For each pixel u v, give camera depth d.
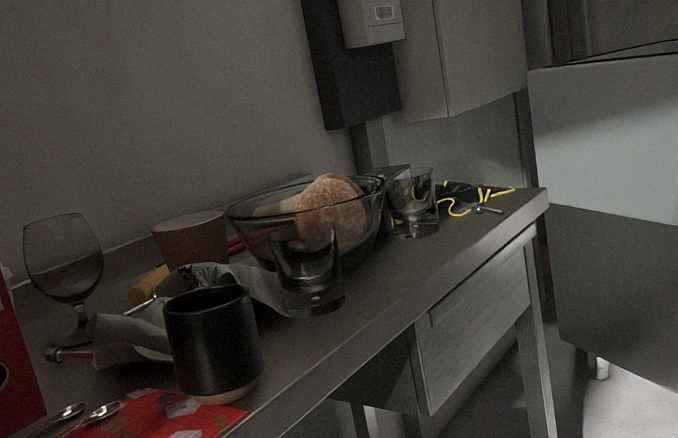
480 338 1.019
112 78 1.106
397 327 0.765
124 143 1.123
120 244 1.099
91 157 1.073
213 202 1.282
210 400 0.589
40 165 1.004
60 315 0.972
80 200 1.056
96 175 1.080
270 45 1.420
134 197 1.137
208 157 1.273
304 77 1.512
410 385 0.895
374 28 1.505
